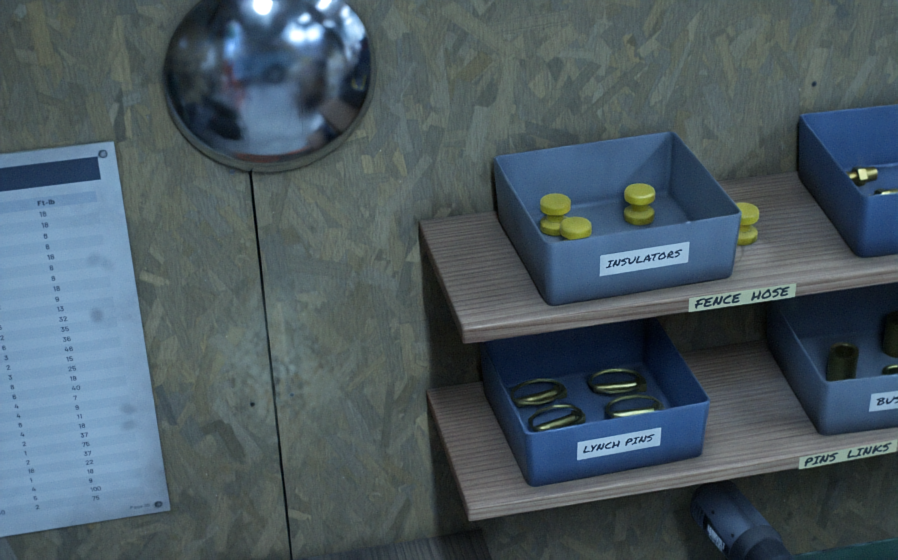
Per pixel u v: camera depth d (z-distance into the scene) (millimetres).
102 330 1728
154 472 1836
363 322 1798
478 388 1856
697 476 1722
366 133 1681
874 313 1914
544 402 1800
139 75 1596
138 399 1782
